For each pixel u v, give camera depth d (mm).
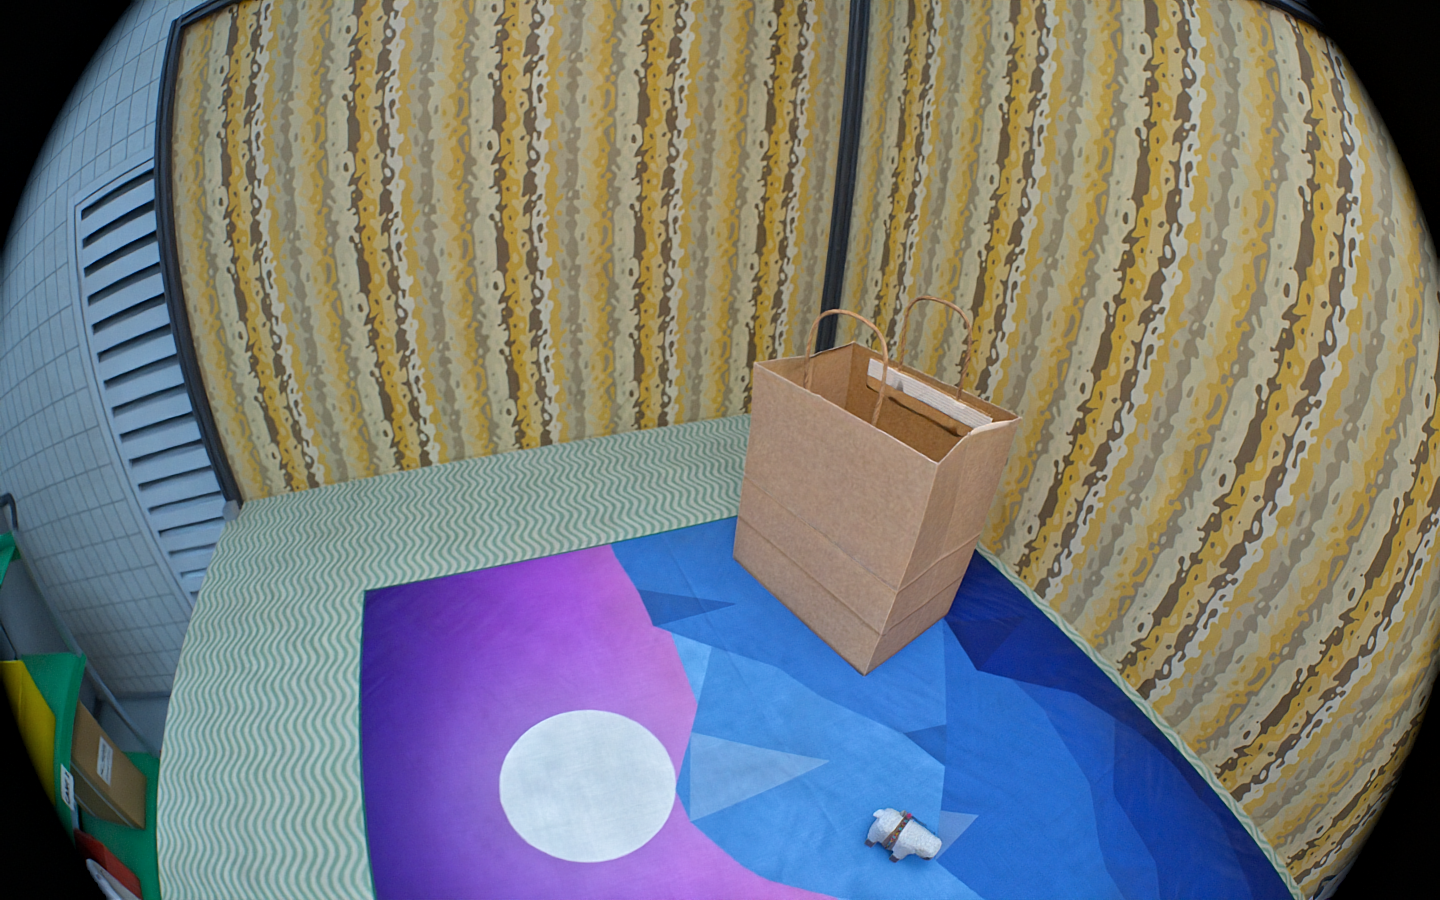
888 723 599
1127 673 626
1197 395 498
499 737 551
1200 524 513
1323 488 340
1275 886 256
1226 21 264
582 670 645
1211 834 386
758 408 700
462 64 662
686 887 428
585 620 715
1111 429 628
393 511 871
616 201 892
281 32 477
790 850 466
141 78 402
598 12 696
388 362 864
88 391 657
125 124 440
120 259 598
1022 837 456
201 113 472
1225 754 450
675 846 466
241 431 781
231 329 692
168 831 298
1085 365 650
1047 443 736
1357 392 280
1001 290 760
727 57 817
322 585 704
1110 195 543
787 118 920
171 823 310
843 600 656
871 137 934
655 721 593
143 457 828
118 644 918
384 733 525
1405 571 208
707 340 1107
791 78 878
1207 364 477
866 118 930
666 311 1039
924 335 940
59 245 440
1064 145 581
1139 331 560
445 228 796
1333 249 270
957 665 672
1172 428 539
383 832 422
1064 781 509
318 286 742
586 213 883
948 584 687
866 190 989
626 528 884
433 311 857
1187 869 358
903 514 552
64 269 483
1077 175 580
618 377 1070
